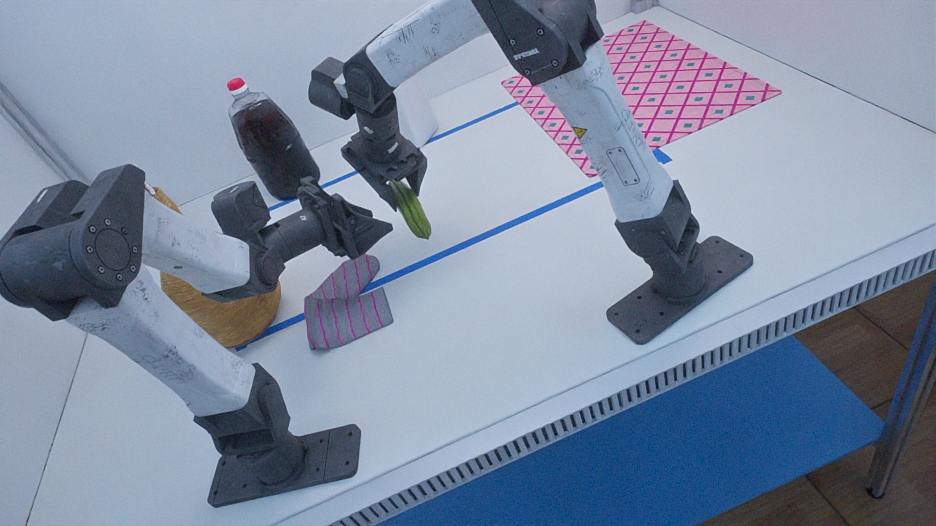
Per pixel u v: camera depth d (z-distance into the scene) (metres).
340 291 0.953
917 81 0.830
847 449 1.210
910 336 1.585
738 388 1.373
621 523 1.233
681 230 0.678
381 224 0.872
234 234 0.751
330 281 0.981
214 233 0.665
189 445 0.821
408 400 0.766
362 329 0.876
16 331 0.934
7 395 0.865
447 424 0.721
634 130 0.629
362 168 0.874
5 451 0.821
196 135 1.290
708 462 1.271
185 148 1.299
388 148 0.829
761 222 0.810
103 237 0.482
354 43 1.272
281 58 1.247
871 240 0.736
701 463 1.274
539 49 0.555
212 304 0.858
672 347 0.711
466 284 0.893
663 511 1.226
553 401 0.705
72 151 1.236
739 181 0.882
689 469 1.272
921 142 0.831
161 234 0.578
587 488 1.307
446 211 1.046
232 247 0.685
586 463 1.349
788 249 0.763
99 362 1.022
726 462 1.260
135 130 1.247
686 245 0.713
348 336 0.874
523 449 0.705
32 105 1.164
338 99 0.776
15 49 1.102
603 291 0.803
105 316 0.509
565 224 0.926
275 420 0.670
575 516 1.270
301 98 1.309
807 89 0.995
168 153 1.295
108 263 0.481
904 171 0.802
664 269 0.694
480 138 1.195
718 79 1.089
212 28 1.176
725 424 1.320
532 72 0.578
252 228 0.745
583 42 0.602
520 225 0.957
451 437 0.706
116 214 0.501
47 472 0.864
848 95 0.952
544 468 1.370
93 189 0.506
